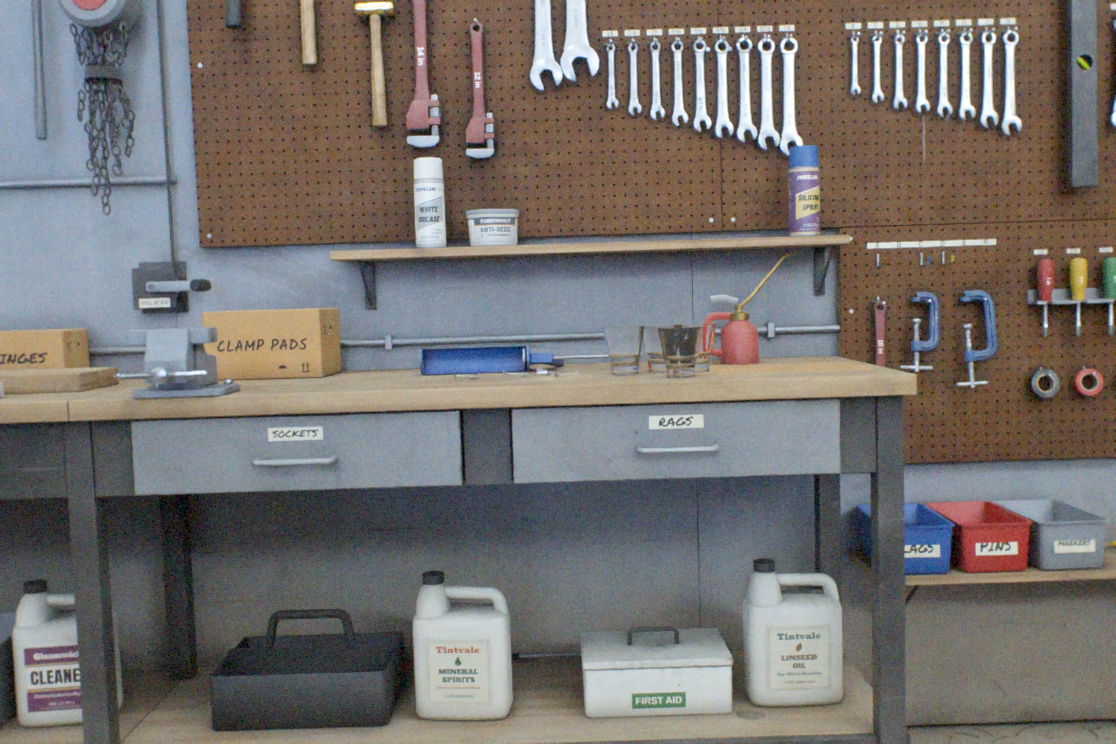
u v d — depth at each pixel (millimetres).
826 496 2493
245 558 2615
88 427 2017
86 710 2057
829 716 2188
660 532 2613
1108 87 2512
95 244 2559
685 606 2627
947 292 2546
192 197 2551
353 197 2526
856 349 2556
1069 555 2363
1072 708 2648
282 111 2511
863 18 2499
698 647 2275
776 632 2223
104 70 2410
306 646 2324
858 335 2553
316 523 2609
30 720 2249
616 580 2621
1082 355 2558
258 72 2505
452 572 2619
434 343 2563
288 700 2200
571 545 2615
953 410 2567
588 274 2566
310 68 2504
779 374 2072
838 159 2523
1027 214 2533
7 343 2410
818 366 2212
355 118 2513
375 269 2564
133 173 2546
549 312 2573
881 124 2517
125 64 2528
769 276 2421
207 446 2002
